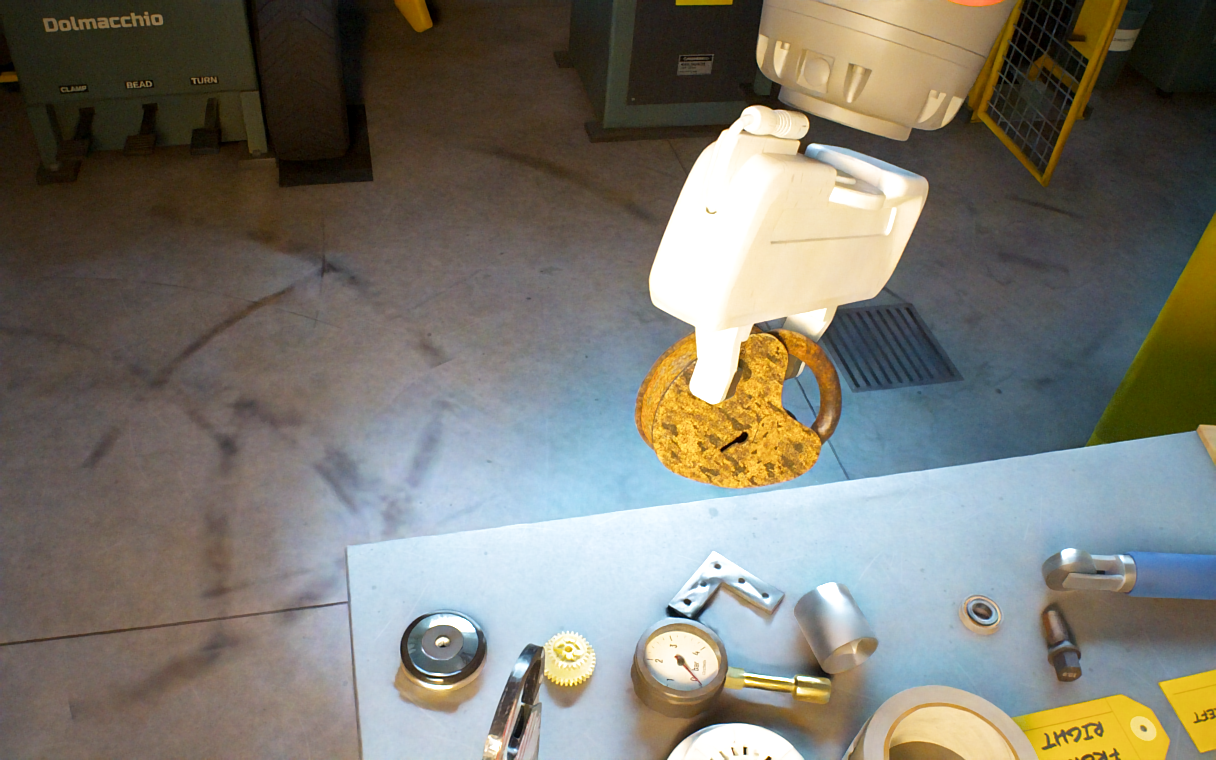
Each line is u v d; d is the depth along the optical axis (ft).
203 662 5.295
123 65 7.983
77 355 6.933
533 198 8.718
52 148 8.319
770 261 1.401
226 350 7.073
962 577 2.431
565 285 7.862
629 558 2.412
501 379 7.045
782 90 1.504
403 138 9.310
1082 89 8.555
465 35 10.989
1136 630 2.341
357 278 7.757
